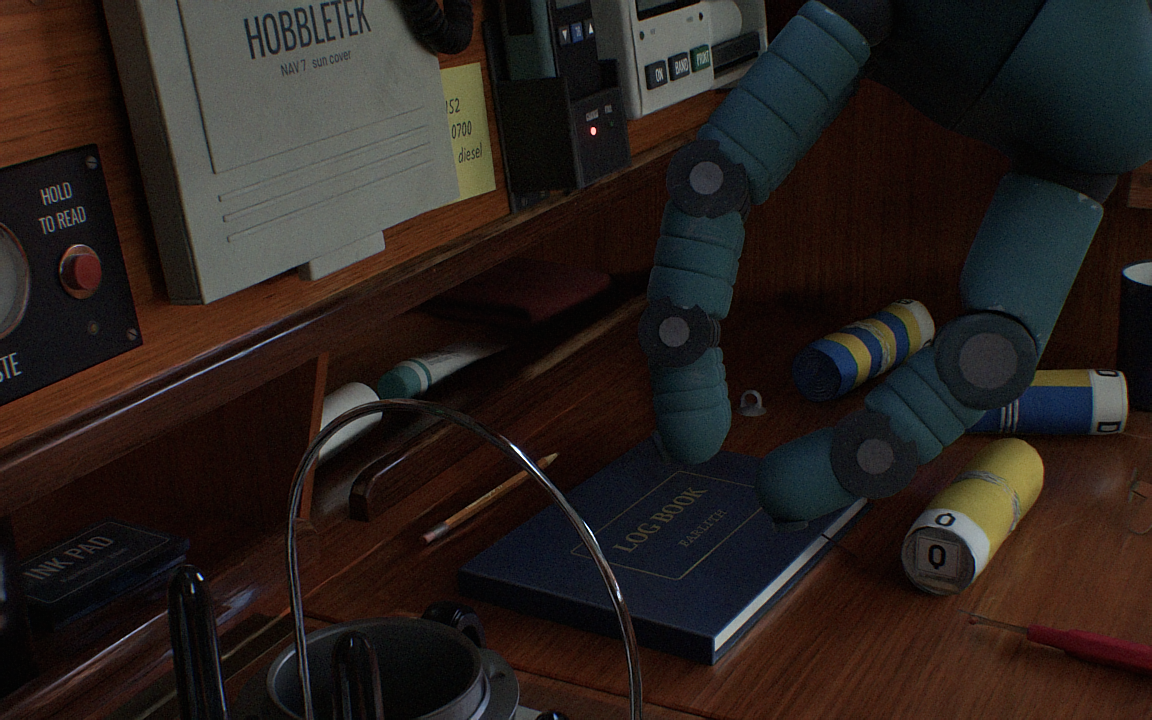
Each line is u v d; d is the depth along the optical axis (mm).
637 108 962
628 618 350
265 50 693
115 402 652
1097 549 899
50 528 962
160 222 662
